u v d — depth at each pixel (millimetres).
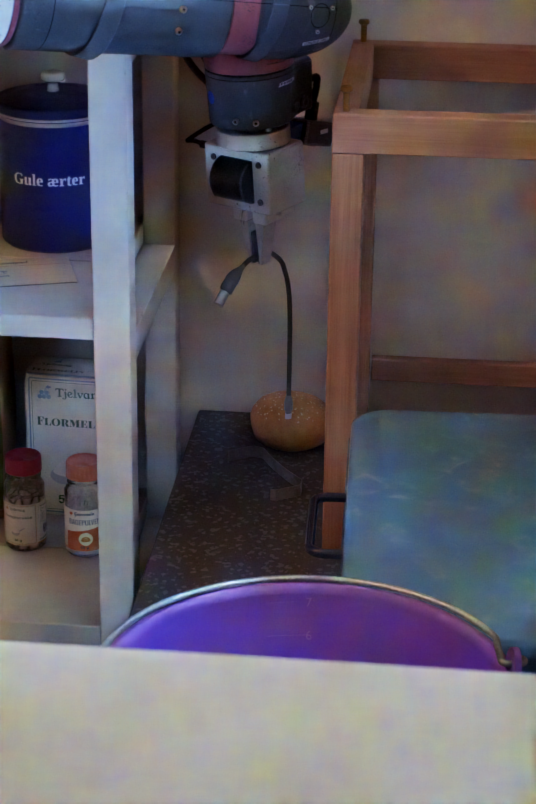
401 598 1264
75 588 1948
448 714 287
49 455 2072
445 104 1969
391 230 2027
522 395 2084
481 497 1533
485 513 1506
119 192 1704
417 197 2010
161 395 2089
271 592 1278
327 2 1621
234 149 1788
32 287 1827
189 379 2115
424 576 1409
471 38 1941
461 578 1407
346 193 1676
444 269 2037
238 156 1800
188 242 2054
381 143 1656
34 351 2121
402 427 1658
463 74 1906
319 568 1781
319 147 2000
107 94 1670
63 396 2043
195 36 1567
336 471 1780
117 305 1745
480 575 1411
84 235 1922
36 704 288
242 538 1835
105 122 1680
